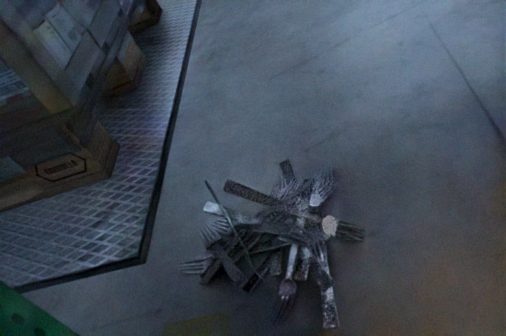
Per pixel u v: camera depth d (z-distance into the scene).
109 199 0.846
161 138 0.931
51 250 0.801
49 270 0.765
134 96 1.111
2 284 0.344
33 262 0.796
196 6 1.410
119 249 0.739
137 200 0.813
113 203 0.833
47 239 0.828
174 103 1.028
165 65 1.172
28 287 0.753
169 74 1.127
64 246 0.796
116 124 1.043
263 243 0.613
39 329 0.369
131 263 0.705
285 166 0.691
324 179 0.652
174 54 1.200
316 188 0.673
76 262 0.755
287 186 0.663
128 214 0.795
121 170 0.901
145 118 1.014
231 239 0.652
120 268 0.706
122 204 0.821
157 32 1.356
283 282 0.571
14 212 0.934
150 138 0.946
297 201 0.639
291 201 0.655
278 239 0.604
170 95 1.047
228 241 0.654
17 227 0.891
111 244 0.755
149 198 0.805
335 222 0.596
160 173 0.845
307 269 0.569
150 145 0.927
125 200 0.826
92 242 0.776
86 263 0.744
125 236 0.756
